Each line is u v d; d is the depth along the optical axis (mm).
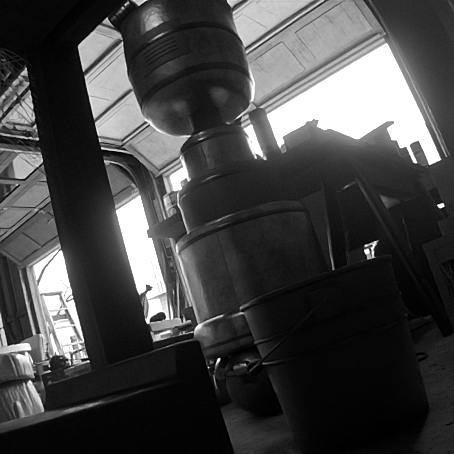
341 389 625
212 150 1382
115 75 3911
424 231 2351
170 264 5230
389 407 619
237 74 1419
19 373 1667
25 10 659
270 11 3721
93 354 647
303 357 646
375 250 2724
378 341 638
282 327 664
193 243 1288
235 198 1300
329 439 629
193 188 1343
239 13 3591
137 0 3143
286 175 1755
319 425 638
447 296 1386
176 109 1437
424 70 395
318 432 639
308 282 645
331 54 4104
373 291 656
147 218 5372
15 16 662
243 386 1082
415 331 1873
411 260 1487
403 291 2576
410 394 637
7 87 3522
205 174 1329
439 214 2338
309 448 657
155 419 374
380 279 669
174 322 3552
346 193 1722
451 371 869
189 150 1416
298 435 676
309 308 646
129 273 723
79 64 811
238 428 1066
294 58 4178
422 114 3720
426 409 656
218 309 1236
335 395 627
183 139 4986
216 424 421
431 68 391
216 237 1248
